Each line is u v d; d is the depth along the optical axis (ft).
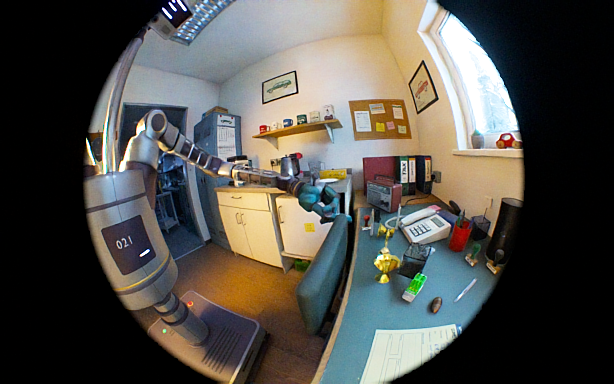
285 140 5.221
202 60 3.473
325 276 0.748
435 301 0.377
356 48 3.522
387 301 0.656
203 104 5.471
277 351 1.139
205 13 1.202
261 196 3.701
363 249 1.513
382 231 1.582
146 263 0.505
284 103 5.003
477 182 0.931
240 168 2.449
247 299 2.700
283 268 4.001
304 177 4.883
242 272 3.943
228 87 6.003
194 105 4.939
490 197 0.609
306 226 3.431
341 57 3.852
